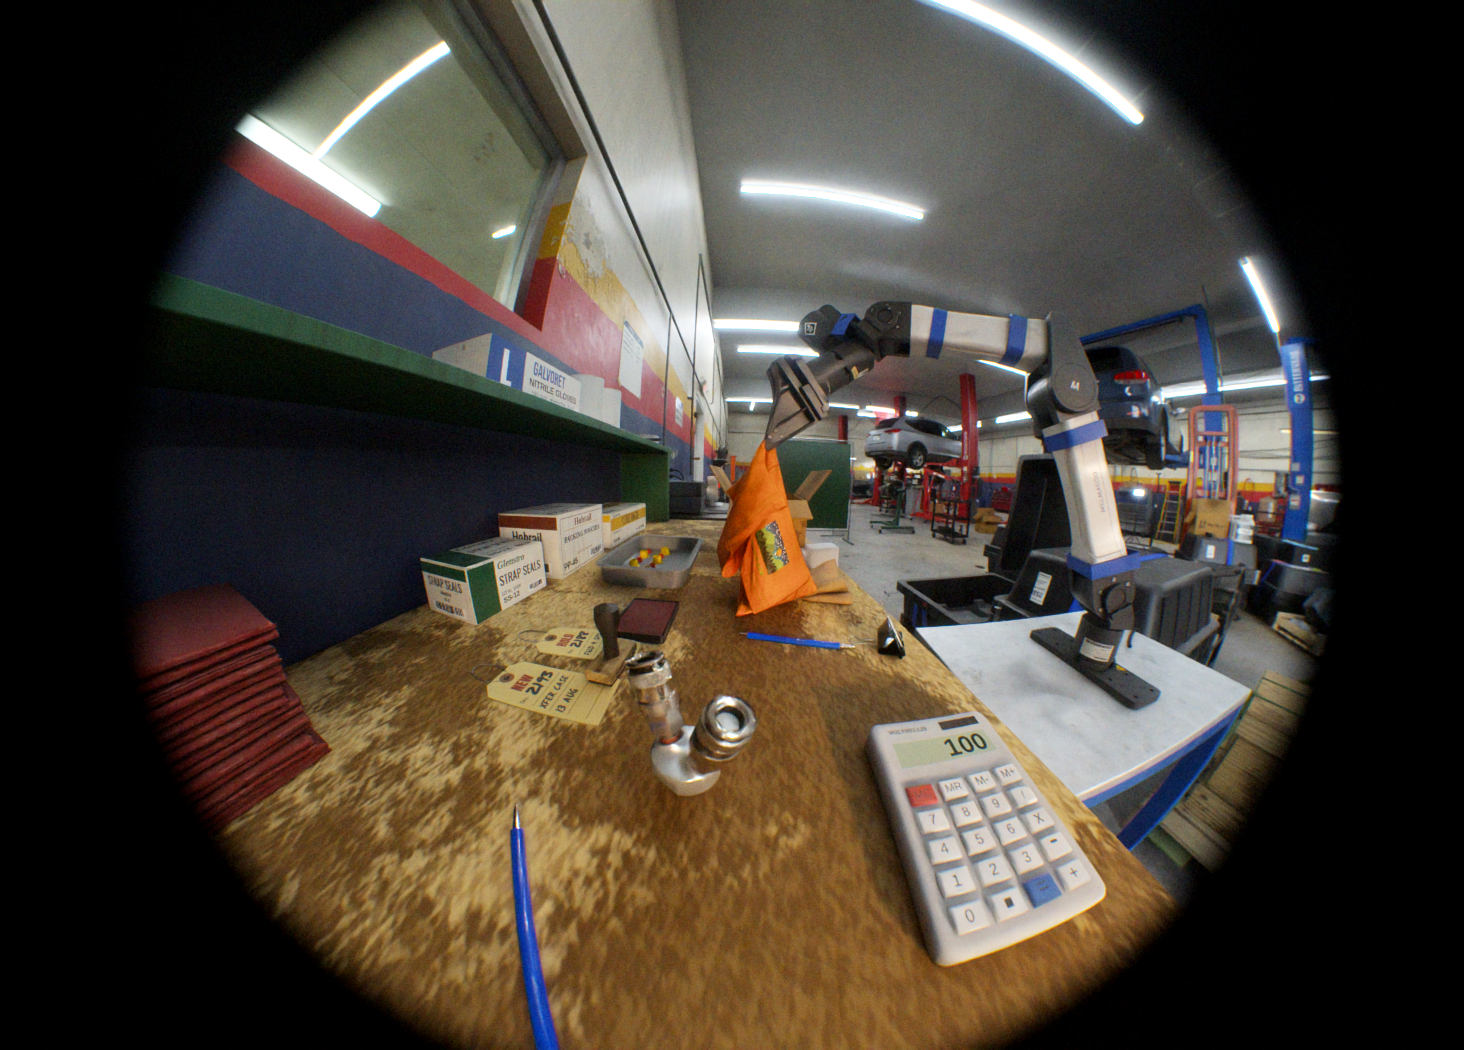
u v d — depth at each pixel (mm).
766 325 4860
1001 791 82
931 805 90
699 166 2052
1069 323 169
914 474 16188
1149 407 1357
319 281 102
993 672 246
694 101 1246
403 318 227
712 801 122
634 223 863
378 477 236
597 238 688
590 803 111
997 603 959
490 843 68
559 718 174
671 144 1123
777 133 1583
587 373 811
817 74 901
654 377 1552
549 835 84
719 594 455
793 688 231
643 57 452
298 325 55
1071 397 185
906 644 284
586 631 311
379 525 239
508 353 295
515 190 770
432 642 222
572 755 143
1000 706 192
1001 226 1936
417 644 210
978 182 1499
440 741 117
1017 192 1373
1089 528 195
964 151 1219
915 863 63
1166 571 389
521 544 398
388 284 186
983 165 1273
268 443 95
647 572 457
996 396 8105
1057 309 2895
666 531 957
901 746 135
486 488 453
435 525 337
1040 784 80
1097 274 1739
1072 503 218
